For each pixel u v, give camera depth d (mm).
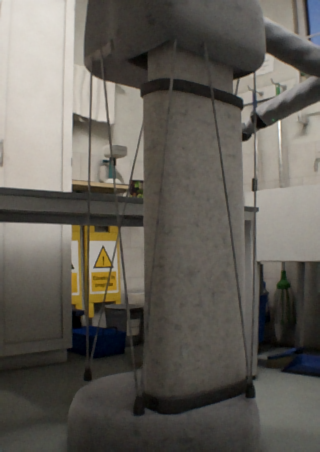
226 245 1372
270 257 2448
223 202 1372
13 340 2444
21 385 2174
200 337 1293
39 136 2593
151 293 1249
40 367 2534
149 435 1209
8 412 1786
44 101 2620
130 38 1297
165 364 1250
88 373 1573
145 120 1327
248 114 3331
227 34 1329
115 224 2658
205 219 1324
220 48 1329
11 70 2503
